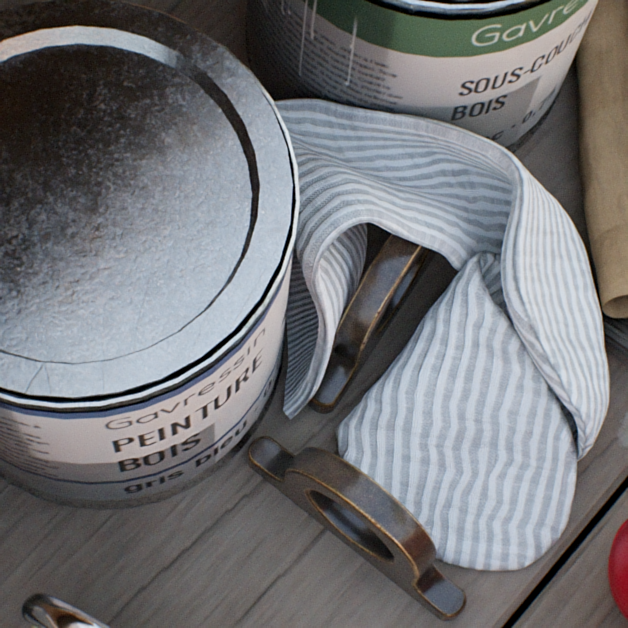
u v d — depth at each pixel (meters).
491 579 0.475
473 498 0.475
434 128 0.462
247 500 0.480
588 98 0.516
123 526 0.475
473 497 0.475
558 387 0.452
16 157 0.392
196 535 0.476
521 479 0.474
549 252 0.469
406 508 0.434
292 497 0.475
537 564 0.478
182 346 0.372
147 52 0.402
